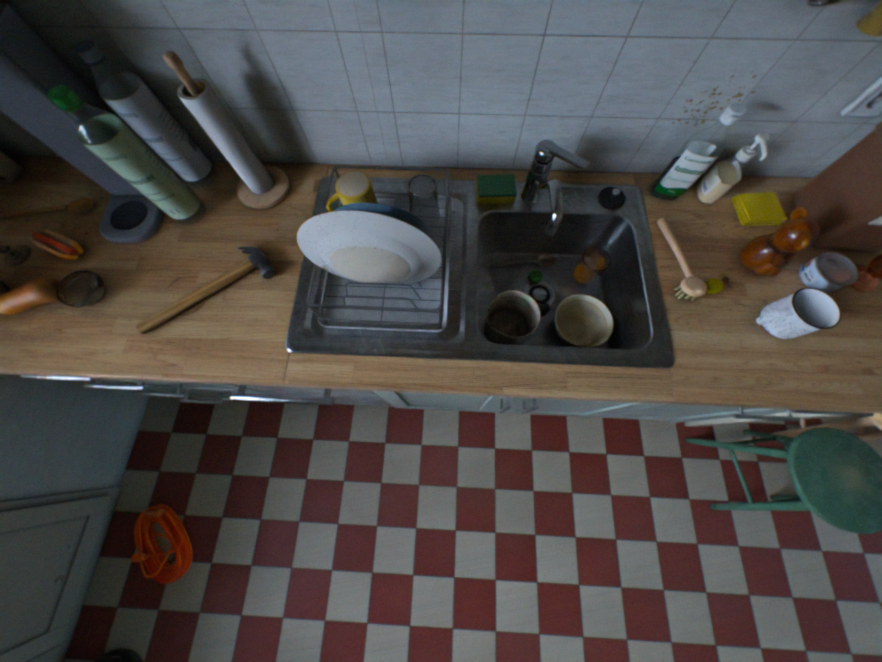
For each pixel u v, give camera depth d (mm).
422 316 730
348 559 1357
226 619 1294
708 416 1208
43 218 830
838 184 721
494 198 806
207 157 878
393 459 1484
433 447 1499
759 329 713
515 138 781
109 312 742
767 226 800
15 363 704
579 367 689
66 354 710
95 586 1335
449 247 767
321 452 1497
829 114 692
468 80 661
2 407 1065
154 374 693
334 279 763
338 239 517
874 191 654
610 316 828
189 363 701
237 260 784
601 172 861
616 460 1473
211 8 569
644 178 853
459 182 850
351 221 487
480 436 1513
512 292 806
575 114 718
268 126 781
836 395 665
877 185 650
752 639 1257
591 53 606
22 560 1108
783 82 638
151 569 1325
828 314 655
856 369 682
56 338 722
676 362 691
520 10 552
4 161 843
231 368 696
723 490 1428
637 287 771
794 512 1398
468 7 551
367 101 712
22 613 1114
